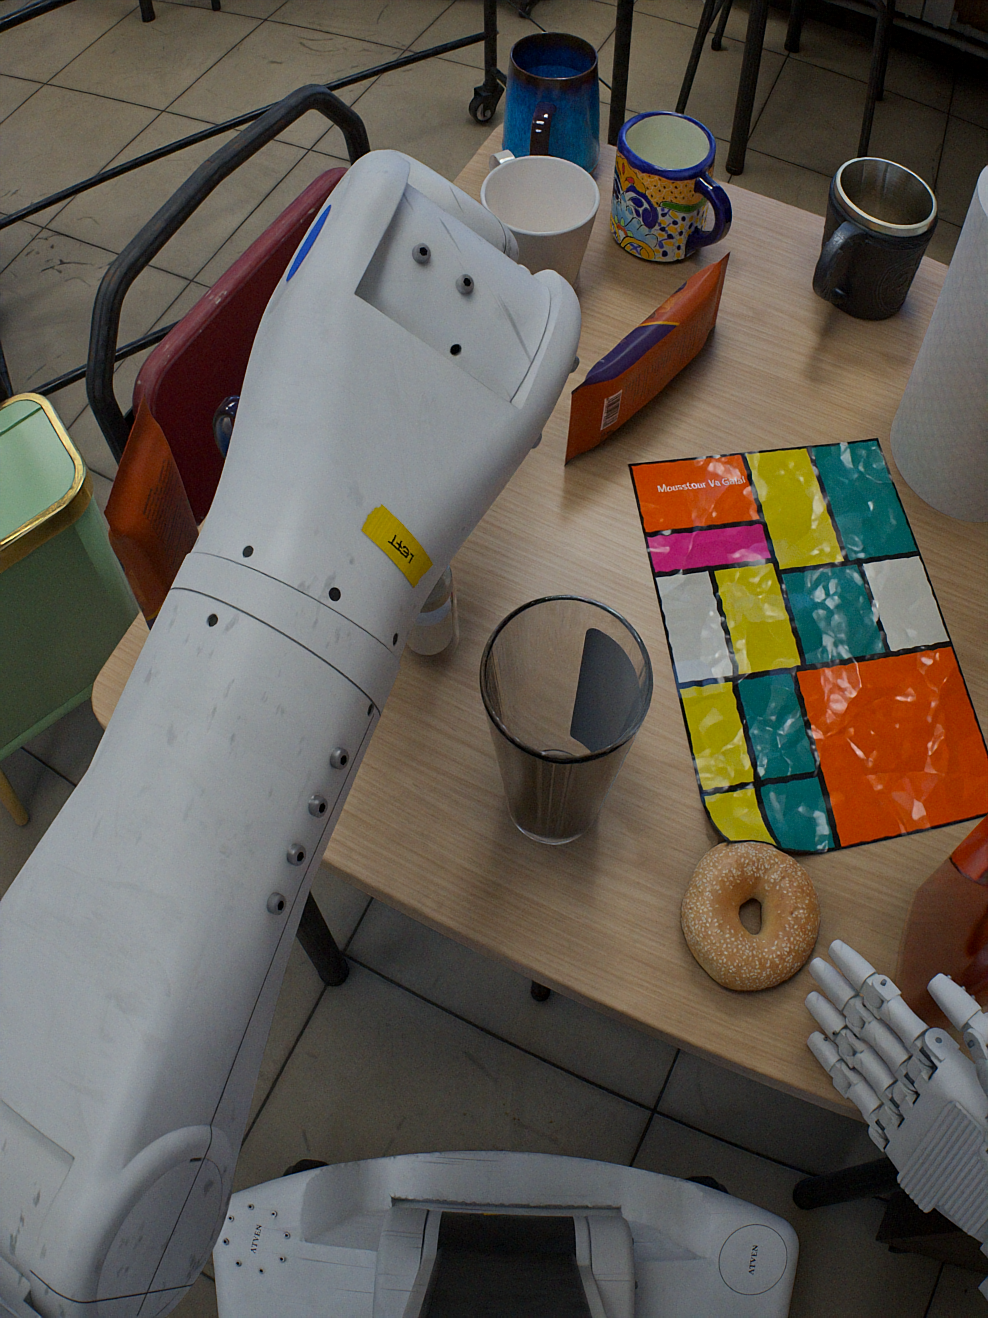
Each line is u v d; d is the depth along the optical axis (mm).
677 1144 1141
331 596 310
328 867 623
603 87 2403
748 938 558
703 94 2390
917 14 2352
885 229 792
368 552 319
